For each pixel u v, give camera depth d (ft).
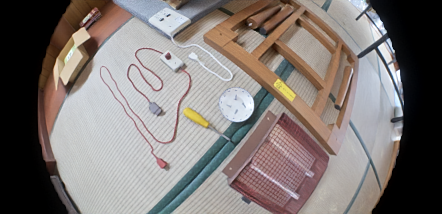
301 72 1.627
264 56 1.668
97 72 1.525
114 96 1.438
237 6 1.896
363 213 1.085
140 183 1.247
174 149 1.366
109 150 1.299
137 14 1.676
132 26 1.737
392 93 1.924
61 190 0.810
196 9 1.698
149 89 1.498
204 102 1.493
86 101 1.413
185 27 1.689
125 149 1.323
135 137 1.365
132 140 1.354
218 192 1.284
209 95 1.513
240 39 1.712
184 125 1.428
